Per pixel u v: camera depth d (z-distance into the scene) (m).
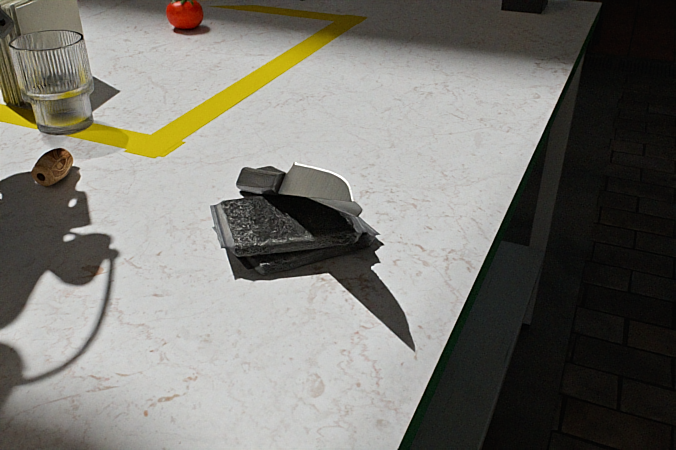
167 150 0.702
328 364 0.434
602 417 1.354
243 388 0.417
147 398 0.410
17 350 0.447
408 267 0.524
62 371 0.430
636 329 1.578
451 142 0.715
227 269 0.523
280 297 0.493
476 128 0.745
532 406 1.377
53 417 0.398
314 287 0.503
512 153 0.692
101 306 0.485
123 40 1.029
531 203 2.070
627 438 1.309
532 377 1.446
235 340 0.454
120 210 0.600
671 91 2.859
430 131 0.739
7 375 0.427
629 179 2.203
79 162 0.680
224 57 0.958
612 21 3.766
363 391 0.414
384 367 0.431
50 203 0.611
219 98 0.824
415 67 0.917
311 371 0.429
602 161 2.308
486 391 1.100
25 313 0.479
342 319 0.472
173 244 0.553
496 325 1.238
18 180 0.649
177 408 0.403
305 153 0.695
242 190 0.620
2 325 0.468
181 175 0.655
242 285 0.506
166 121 0.767
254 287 0.503
